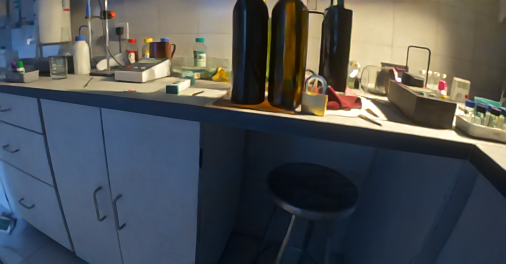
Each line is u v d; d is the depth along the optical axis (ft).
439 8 1.994
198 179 2.000
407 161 1.862
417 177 1.603
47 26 4.011
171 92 2.073
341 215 1.871
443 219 1.144
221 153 2.503
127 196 2.445
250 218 4.121
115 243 2.813
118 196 2.440
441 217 1.152
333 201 2.010
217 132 2.268
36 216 3.701
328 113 1.506
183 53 3.868
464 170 1.019
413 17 2.230
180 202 2.151
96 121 2.347
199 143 1.905
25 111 2.931
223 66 3.594
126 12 4.122
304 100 1.524
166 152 2.067
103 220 2.774
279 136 3.429
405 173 1.860
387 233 1.935
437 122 1.169
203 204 2.194
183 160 2.012
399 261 1.503
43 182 3.214
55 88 2.462
